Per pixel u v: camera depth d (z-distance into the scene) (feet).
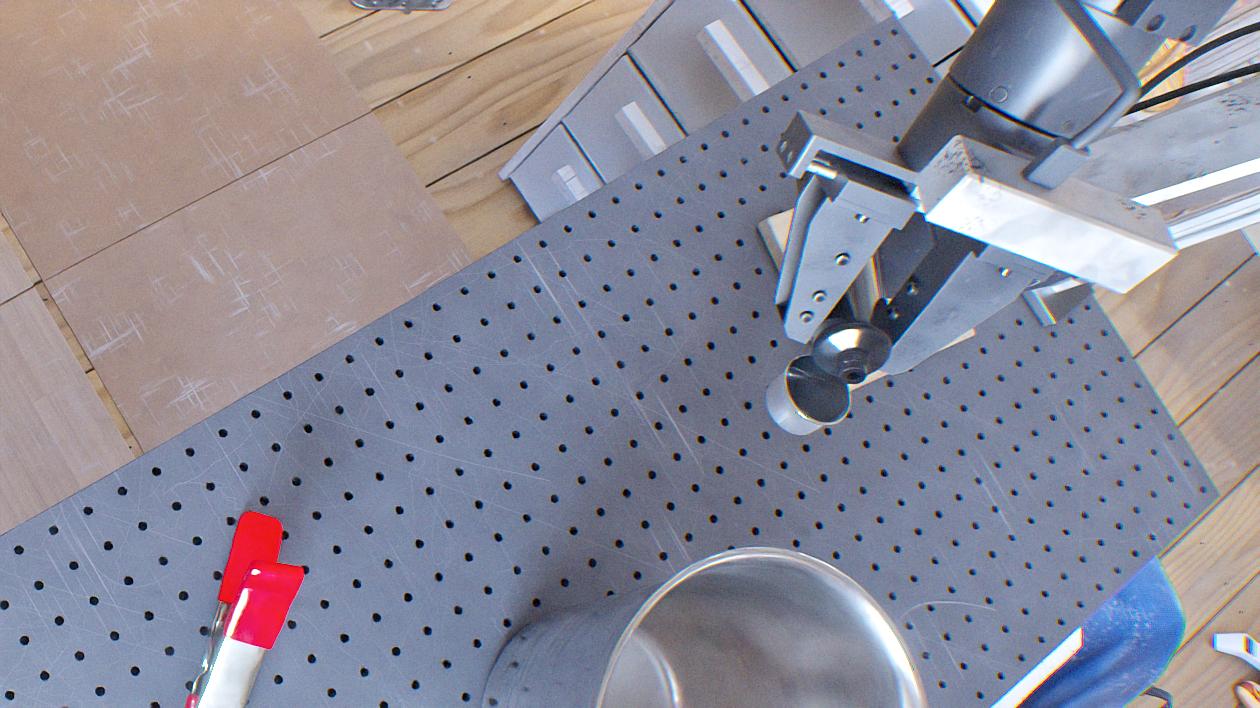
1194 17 0.887
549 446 2.167
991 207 0.993
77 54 5.198
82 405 4.829
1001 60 1.039
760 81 3.179
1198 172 1.427
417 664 2.074
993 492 2.146
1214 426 4.841
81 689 2.065
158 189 5.046
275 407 2.182
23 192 5.040
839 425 2.179
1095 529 2.127
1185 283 5.022
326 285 4.951
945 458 2.163
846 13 2.751
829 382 1.391
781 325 2.228
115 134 5.105
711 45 3.237
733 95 3.349
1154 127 1.493
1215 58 4.858
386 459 2.161
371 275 4.963
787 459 2.162
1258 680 4.540
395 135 5.130
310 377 2.196
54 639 2.085
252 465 2.158
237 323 4.910
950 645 2.072
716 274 2.252
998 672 2.058
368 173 5.073
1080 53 0.969
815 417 1.366
